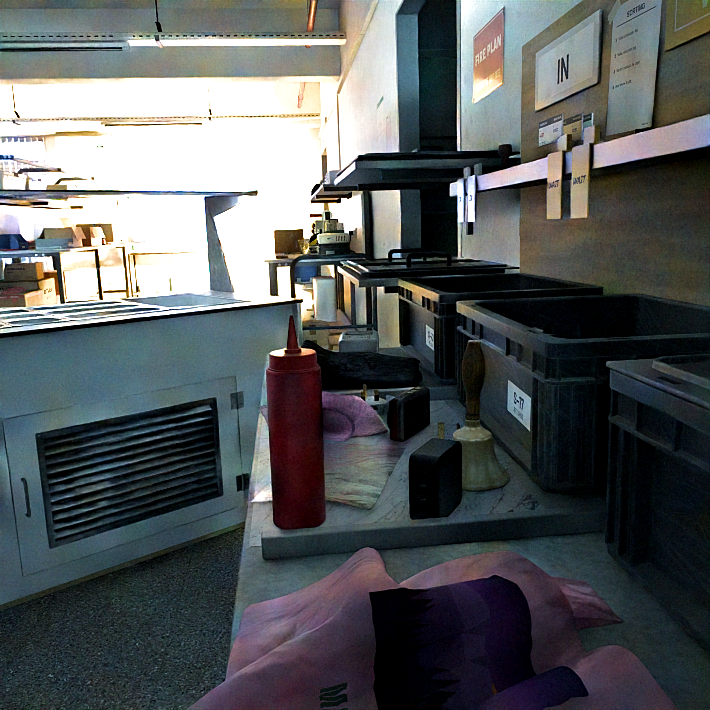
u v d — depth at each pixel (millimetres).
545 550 605
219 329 2353
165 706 1617
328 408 930
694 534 471
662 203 1008
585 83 1223
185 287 10056
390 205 3924
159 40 4728
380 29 3956
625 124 1098
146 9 6182
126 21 6181
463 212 1458
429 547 617
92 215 9850
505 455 854
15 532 2000
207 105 9459
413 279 1531
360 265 1884
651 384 485
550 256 1441
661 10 984
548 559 589
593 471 695
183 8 6218
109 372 2123
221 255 2903
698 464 436
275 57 6377
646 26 1025
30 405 1985
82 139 9485
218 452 2407
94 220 9862
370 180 2024
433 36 5356
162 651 1829
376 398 1056
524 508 692
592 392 684
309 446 643
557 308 1053
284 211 10130
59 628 1952
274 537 601
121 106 9338
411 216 3594
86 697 1657
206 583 2175
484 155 1674
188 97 9413
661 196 1009
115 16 6164
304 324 5014
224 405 2402
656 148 709
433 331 1291
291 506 650
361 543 611
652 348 676
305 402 634
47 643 1882
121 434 2182
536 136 1485
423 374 1328
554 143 1155
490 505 702
